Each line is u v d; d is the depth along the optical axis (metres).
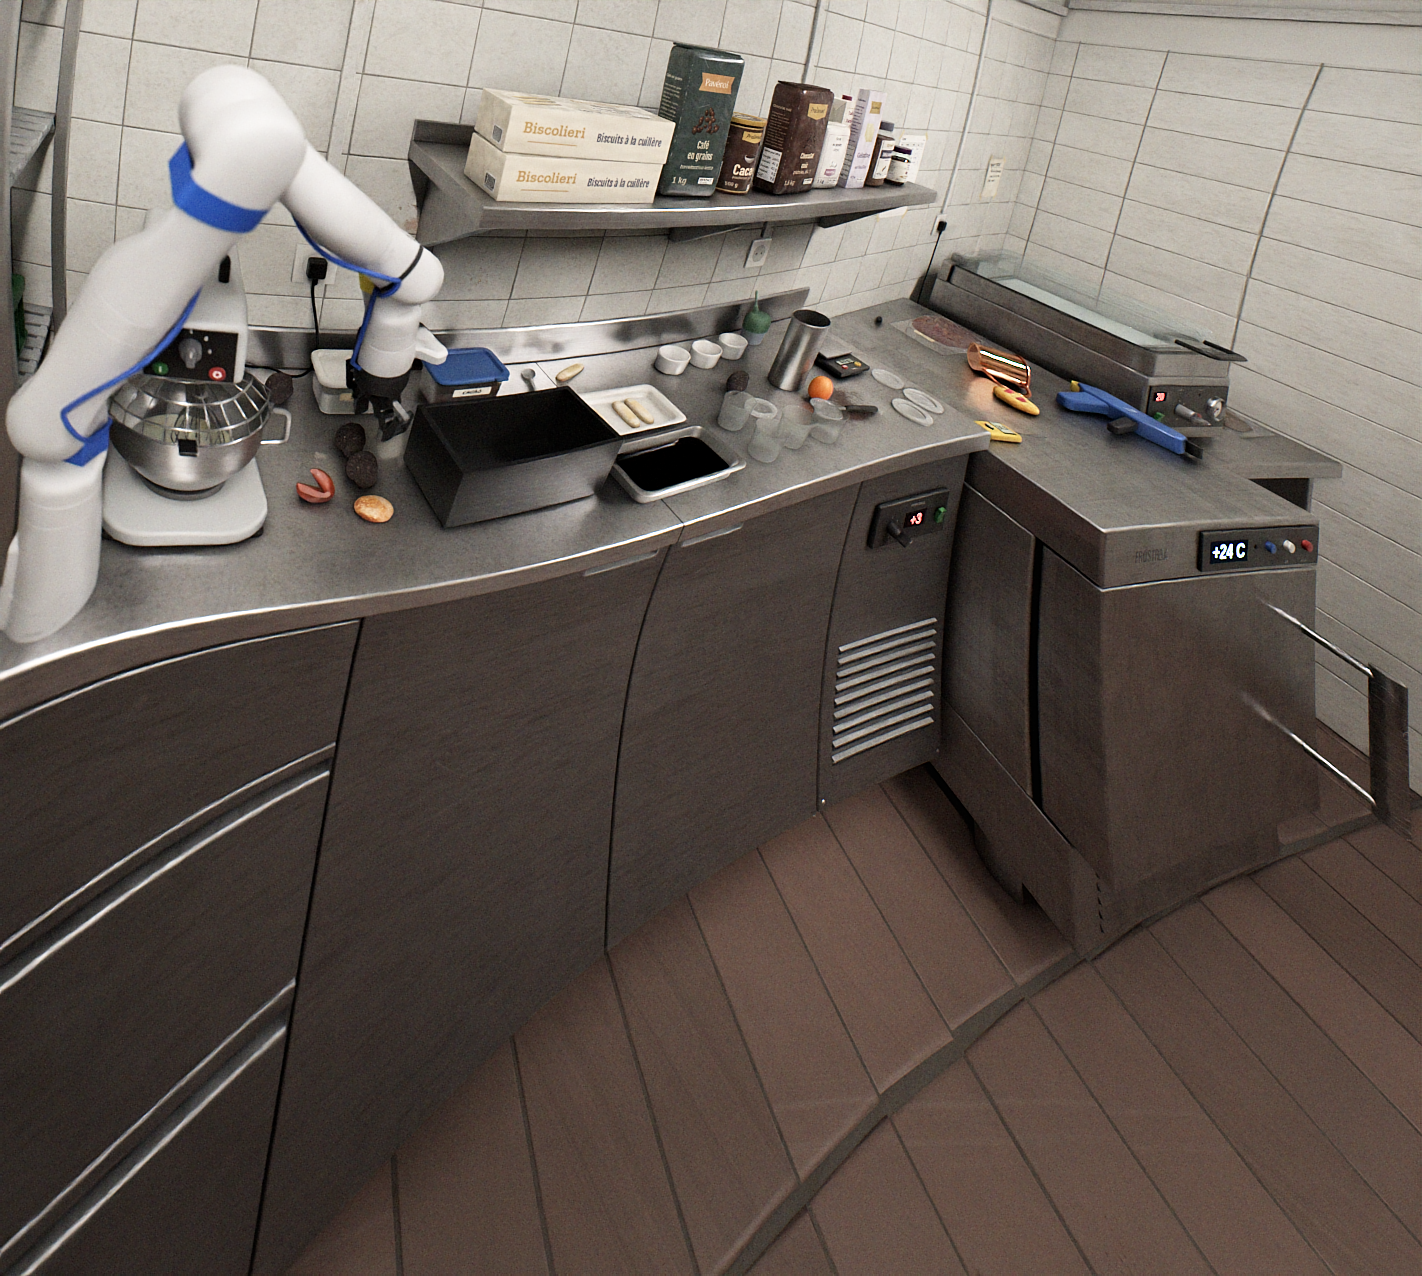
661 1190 0.871
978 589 1.160
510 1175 0.848
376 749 0.713
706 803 0.962
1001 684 1.140
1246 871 1.363
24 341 0.906
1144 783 1.098
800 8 1.534
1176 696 1.129
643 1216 0.857
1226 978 1.218
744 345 1.447
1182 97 1.866
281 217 1.183
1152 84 1.919
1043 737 1.106
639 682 0.881
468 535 0.789
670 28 1.401
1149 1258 0.969
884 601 1.111
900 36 1.716
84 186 1.067
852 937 1.067
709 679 0.943
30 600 0.540
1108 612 1.049
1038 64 2.134
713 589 0.918
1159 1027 1.136
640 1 1.368
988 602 1.149
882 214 1.804
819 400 1.176
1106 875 1.071
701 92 1.092
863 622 1.091
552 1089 0.889
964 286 1.794
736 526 0.917
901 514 1.085
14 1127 0.604
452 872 0.776
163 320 0.525
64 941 0.600
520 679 0.789
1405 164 1.626
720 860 0.981
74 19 1.012
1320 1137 1.115
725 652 0.952
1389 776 1.226
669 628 0.892
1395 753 1.221
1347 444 1.658
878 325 1.709
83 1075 0.622
